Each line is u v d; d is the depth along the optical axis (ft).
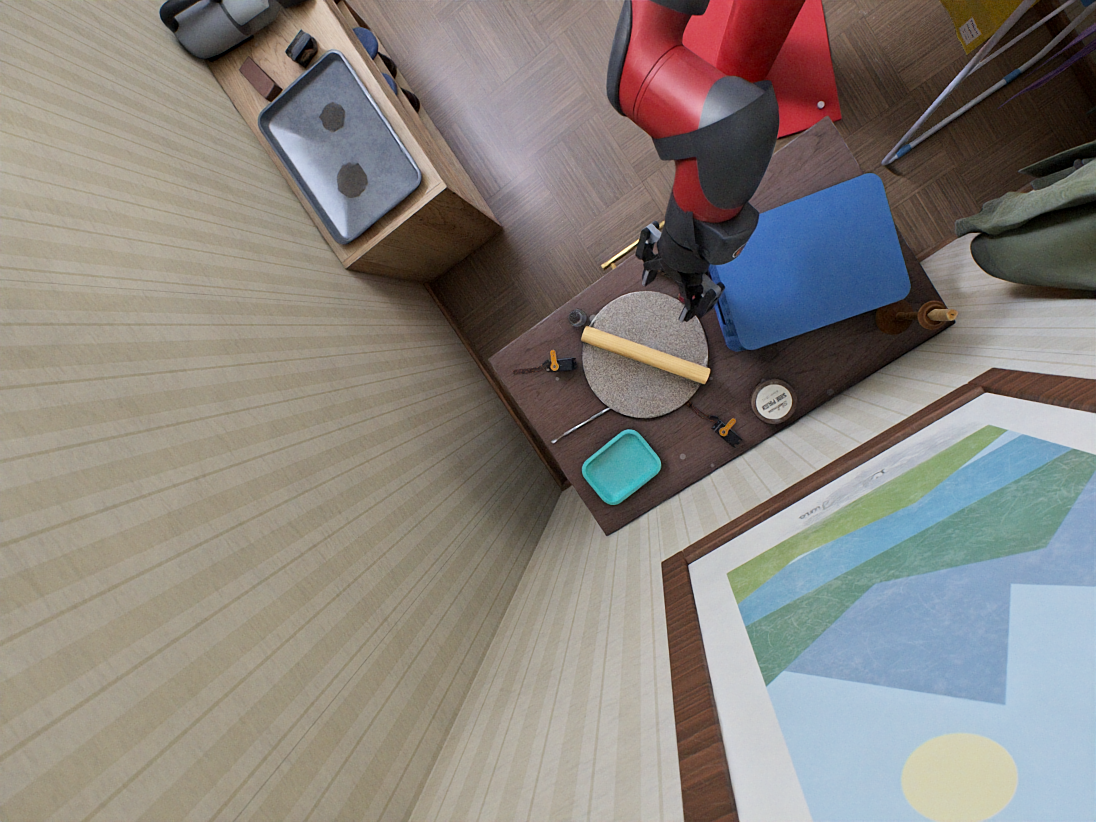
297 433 2.813
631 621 2.426
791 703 1.399
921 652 1.296
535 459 6.063
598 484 3.635
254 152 4.261
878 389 3.086
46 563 1.551
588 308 3.511
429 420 4.266
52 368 1.886
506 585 3.836
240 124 4.329
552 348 3.577
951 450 1.989
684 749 1.432
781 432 3.446
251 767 1.716
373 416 3.566
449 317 6.116
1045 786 0.912
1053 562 1.294
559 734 1.991
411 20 5.904
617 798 1.538
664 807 1.411
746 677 1.587
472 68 5.894
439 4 5.844
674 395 3.480
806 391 3.411
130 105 3.173
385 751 2.182
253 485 2.366
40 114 2.514
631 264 3.438
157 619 1.722
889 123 5.459
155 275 2.570
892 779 1.075
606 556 3.387
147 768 1.486
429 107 6.009
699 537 2.783
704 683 1.619
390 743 2.225
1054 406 1.843
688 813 1.248
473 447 4.725
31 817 1.249
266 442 2.582
